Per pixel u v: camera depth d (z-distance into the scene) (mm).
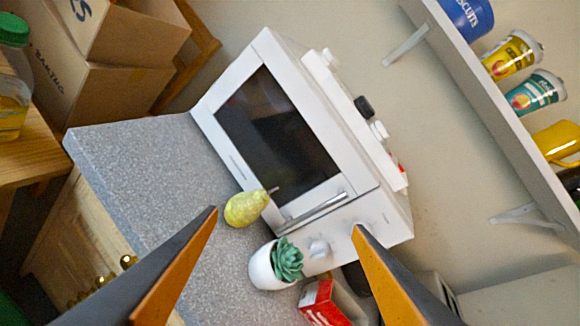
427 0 507
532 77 517
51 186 964
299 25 817
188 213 401
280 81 420
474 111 689
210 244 400
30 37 623
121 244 426
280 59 410
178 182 419
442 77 698
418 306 63
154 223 348
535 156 504
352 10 743
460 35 502
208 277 366
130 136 393
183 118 513
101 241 455
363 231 110
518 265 745
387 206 405
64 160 432
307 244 489
